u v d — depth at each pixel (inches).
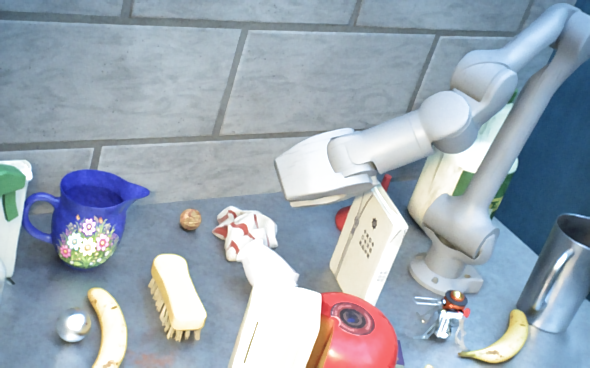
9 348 43.76
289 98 58.54
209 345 47.85
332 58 58.54
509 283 61.59
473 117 46.95
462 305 52.42
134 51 50.36
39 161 51.25
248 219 55.44
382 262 51.20
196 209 58.36
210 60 53.48
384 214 51.13
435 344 53.50
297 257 57.01
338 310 45.62
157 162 55.81
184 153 56.55
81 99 50.32
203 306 50.39
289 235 58.87
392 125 47.64
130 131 53.35
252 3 52.66
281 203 61.94
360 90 61.61
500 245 65.63
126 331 45.76
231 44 53.63
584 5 123.93
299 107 59.48
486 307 58.33
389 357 44.70
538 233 132.61
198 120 55.61
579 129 125.71
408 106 65.30
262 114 58.09
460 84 47.63
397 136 47.25
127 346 46.08
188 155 56.82
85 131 51.68
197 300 47.58
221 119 56.62
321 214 62.21
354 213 54.49
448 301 52.57
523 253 65.60
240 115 57.15
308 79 58.47
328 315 45.08
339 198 49.54
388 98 63.56
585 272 55.40
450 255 57.36
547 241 56.88
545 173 130.91
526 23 66.77
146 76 51.73
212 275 52.98
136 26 49.53
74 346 45.05
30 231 49.22
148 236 54.44
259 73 56.00
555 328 57.80
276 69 56.55
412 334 53.67
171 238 54.93
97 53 49.20
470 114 46.61
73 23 47.47
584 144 125.18
